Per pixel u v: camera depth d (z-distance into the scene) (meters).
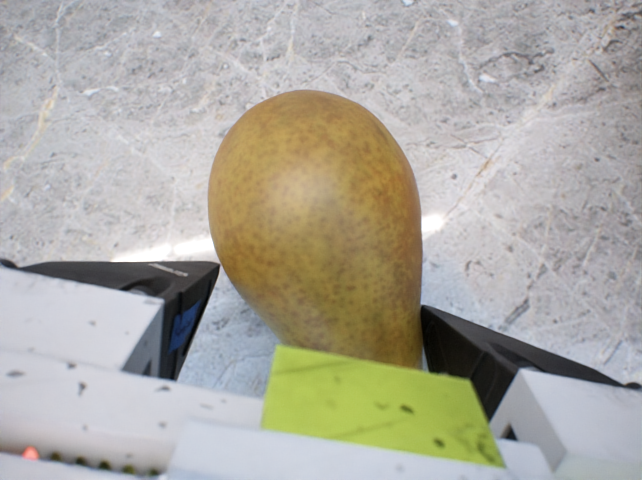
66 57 0.203
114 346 0.067
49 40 0.205
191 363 0.178
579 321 0.176
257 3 0.205
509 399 0.088
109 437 0.053
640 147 0.188
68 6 0.208
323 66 0.199
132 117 0.197
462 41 0.199
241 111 0.196
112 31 0.205
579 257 0.181
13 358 0.059
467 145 0.190
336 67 0.198
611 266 0.180
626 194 0.185
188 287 0.100
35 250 0.188
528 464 0.063
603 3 0.200
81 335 0.067
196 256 0.185
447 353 0.122
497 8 0.201
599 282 0.179
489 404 0.095
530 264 0.181
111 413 0.055
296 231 0.111
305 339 0.124
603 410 0.080
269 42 0.201
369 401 0.053
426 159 0.190
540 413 0.077
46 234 0.189
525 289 0.179
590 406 0.080
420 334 0.136
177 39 0.203
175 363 0.105
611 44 0.197
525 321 0.177
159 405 0.058
